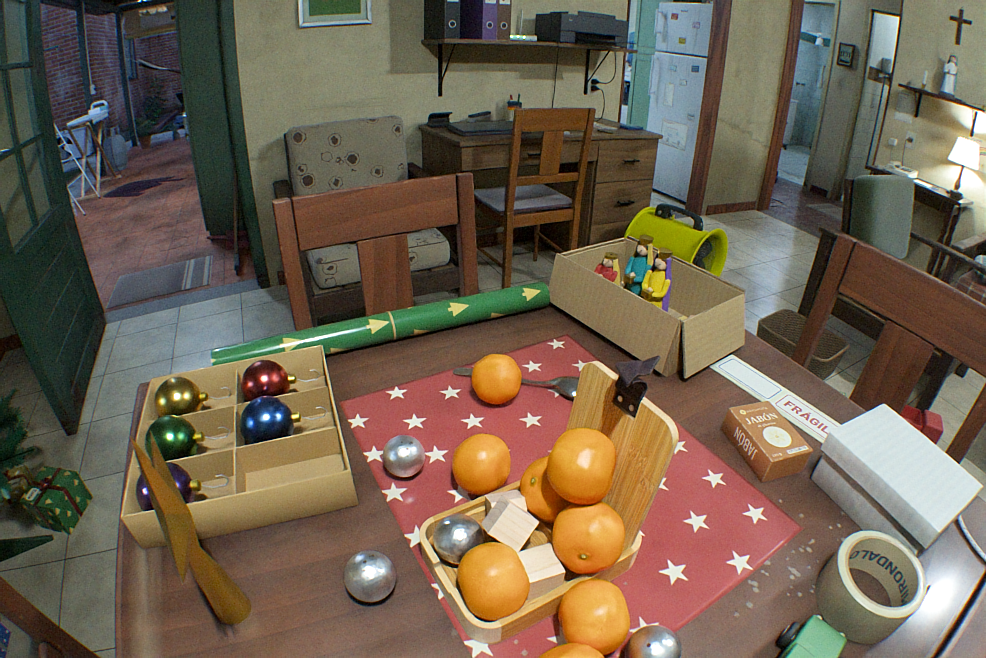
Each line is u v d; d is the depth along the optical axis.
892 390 0.736
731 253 3.108
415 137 2.491
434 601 0.387
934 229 2.653
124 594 0.348
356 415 0.582
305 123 2.201
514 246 3.028
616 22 2.321
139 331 2.102
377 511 0.465
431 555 0.392
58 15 5.328
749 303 2.515
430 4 2.077
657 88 3.825
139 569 0.373
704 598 0.387
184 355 1.955
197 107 2.634
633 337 0.681
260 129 2.113
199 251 2.926
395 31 2.168
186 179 4.585
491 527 0.385
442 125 2.372
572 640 0.326
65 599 0.954
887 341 0.738
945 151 2.435
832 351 1.971
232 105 1.991
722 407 0.612
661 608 0.381
